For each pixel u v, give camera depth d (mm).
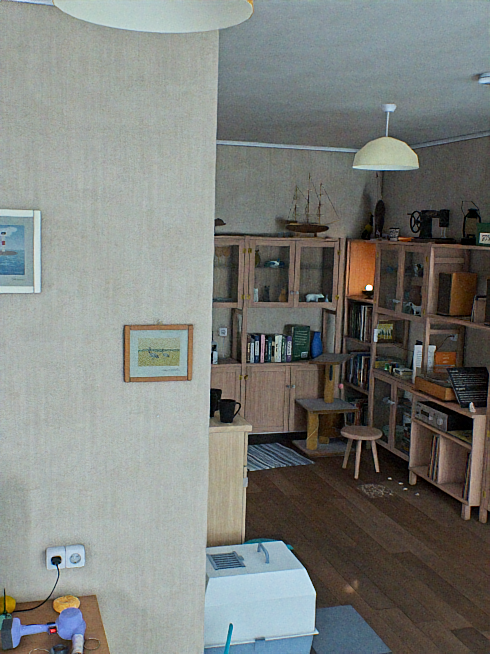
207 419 2818
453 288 5454
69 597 2701
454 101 4267
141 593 2833
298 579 3307
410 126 5336
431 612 3800
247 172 6645
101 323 2664
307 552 4460
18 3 2460
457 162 5834
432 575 4210
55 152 2549
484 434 4962
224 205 6625
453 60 3253
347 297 6962
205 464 2838
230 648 3226
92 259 2628
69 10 1377
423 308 5683
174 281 2718
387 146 4362
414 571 4253
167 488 2809
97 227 2619
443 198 6026
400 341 6708
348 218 6964
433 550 4541
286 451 6423
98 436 2712
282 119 5179
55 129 2540
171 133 2649
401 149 4360
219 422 3908
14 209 2536
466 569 4297
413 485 5693
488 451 4924
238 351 6831
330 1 2463
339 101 4382
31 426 2642
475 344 5627
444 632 3613
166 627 2878
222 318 6750
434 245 5531
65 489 2703
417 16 2604
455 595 3986
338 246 6617
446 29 2760
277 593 3267
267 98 4353
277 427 6673
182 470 2816
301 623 3310
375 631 3604
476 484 4994
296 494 5426
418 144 6363
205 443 2828
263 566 3334
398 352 6744
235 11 1410
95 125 2574
